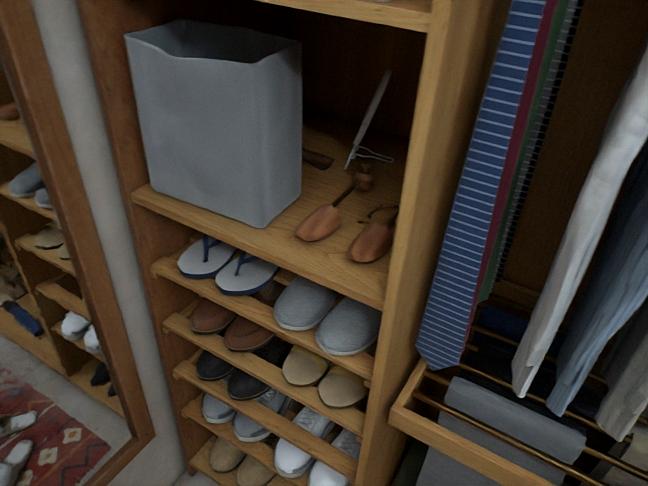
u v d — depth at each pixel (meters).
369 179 0.999
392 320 0.763
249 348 1.137
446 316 0.823
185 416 1.430
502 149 0.631
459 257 0.750
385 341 0.796
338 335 0.910
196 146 0.840
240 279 1.053
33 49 0.728
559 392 0.809
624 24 0.889
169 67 0.762
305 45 1.250
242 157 0.821
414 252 0.727
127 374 1.172
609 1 0.884
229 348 1.135
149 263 1.097
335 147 1.174
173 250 1.152
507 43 0.566
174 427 1.495
